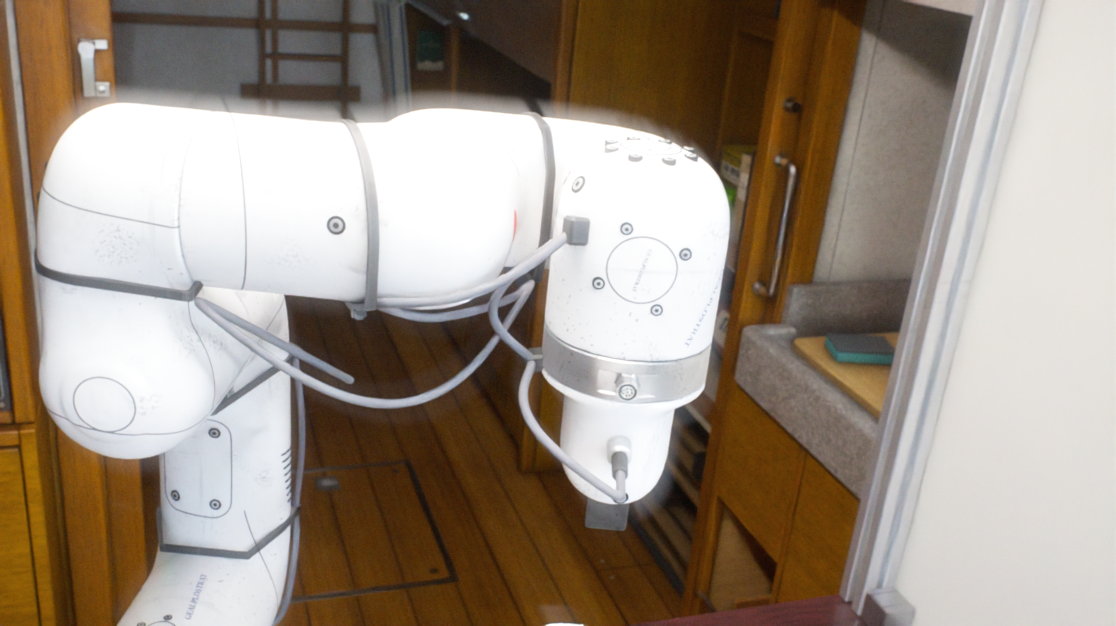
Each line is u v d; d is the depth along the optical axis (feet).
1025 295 3.215
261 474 2.128
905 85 5.593
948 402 3.561
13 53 4.207
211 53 14.013
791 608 3.883
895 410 3.648
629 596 8.517
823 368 5.441
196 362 1.605
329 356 12.103
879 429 3.705
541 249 1.473
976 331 3.421
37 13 4.151
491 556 8.849
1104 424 2.958
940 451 3.610
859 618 3.864
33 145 4.329
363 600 8.177
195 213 1.458
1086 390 3.013
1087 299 2.995
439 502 9.529
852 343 5.539
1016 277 3.247
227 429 2.068
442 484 9.811
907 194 5.871
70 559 5.086
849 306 5.928
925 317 3.450
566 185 1.520
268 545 2.176
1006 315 3.293
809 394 5.122
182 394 1.587
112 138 1.469
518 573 8.667
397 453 10.253
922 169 5.838
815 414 5.081
